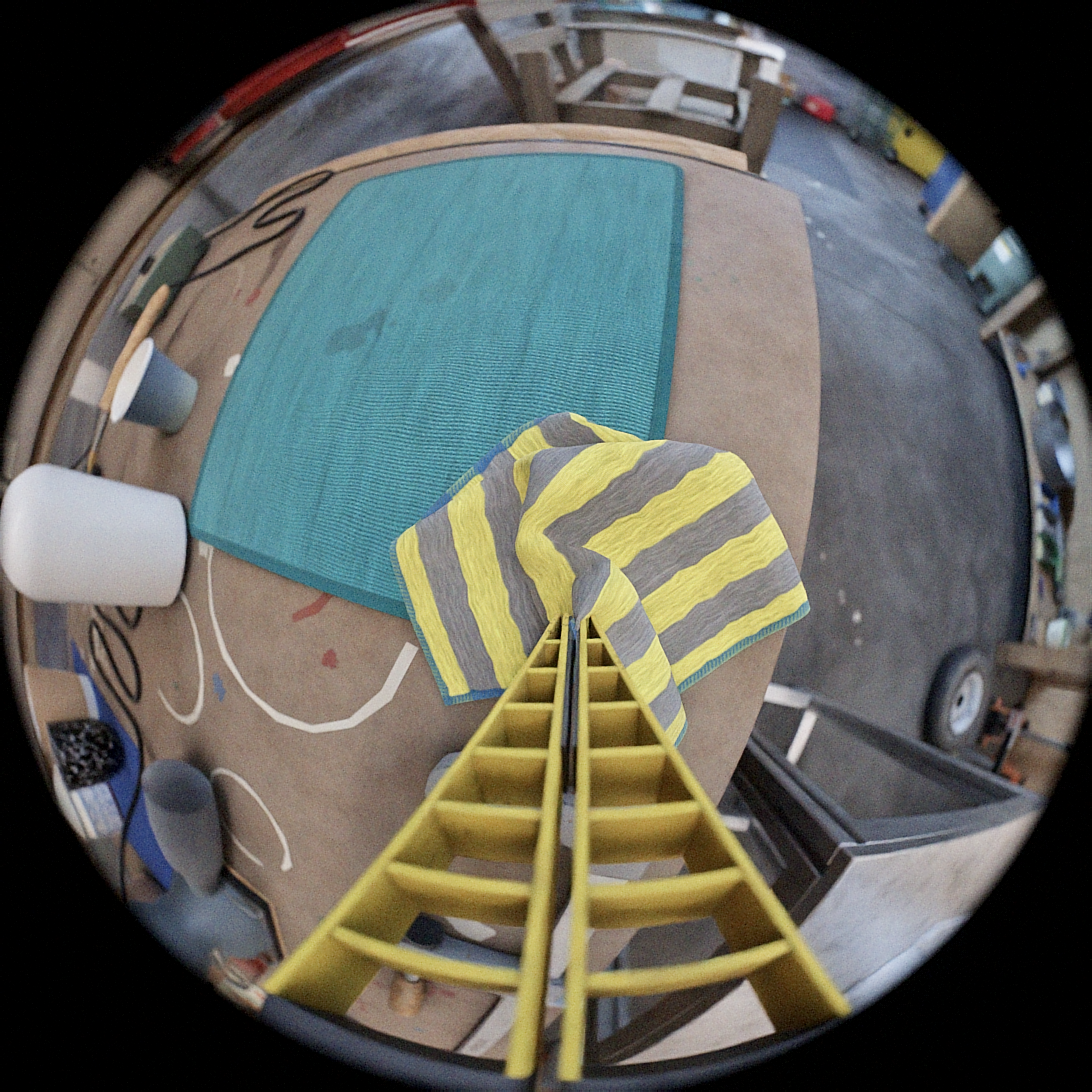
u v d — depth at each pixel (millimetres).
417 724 139
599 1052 115
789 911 119
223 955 70
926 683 816
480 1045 95
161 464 181
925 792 744
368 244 168
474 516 133
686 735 128
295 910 134
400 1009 97
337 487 149
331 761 142
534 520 117
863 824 142
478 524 134
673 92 397
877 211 1001
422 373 150
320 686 146
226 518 157
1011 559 777
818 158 1075
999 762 461
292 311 169
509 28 360
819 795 188
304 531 149
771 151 1107
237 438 162
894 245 972
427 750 138
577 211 153
